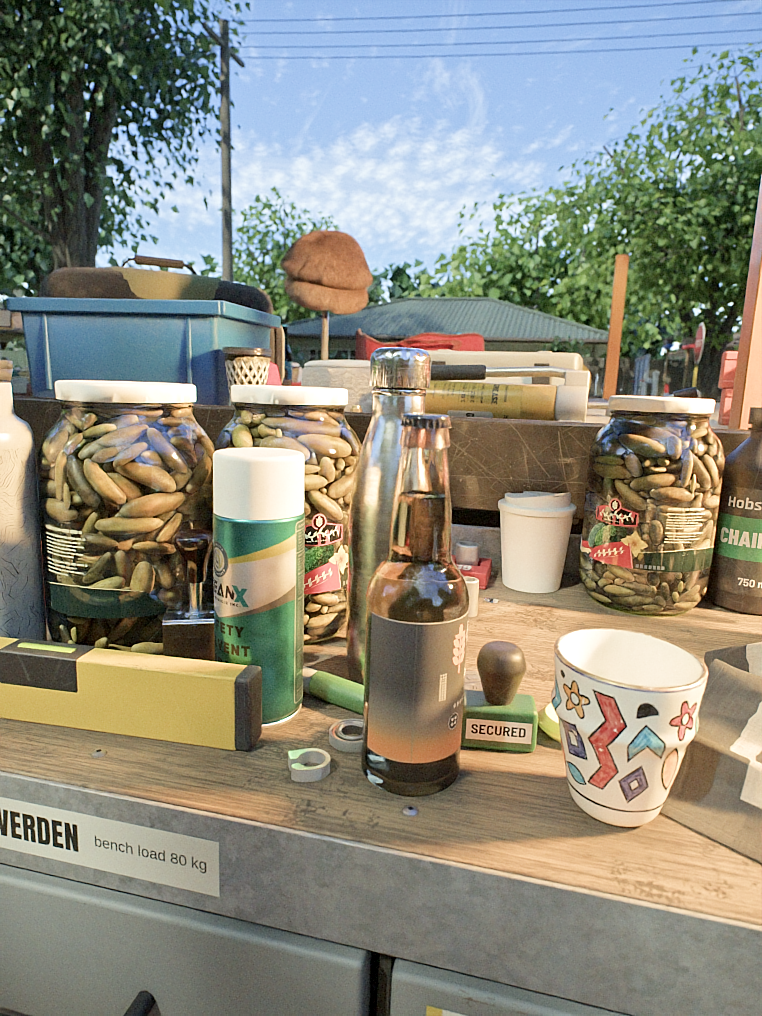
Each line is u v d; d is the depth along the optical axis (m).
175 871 0.376
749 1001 0.308
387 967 0.371
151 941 0.383
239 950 0.369
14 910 0.405
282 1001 0.368
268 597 0.435
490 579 0.814
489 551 0.864
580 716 0.350
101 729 0.441
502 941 0.334
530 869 0.331
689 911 0.310
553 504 0.744
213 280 1.531
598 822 0.369
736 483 0.708
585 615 0.698
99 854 0.388
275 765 0.411
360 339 2.130
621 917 0.317
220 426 0.939
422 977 0.347
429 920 0.342
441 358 1.191
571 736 0.362
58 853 0.395
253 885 0.366
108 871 0.388
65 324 1.109
